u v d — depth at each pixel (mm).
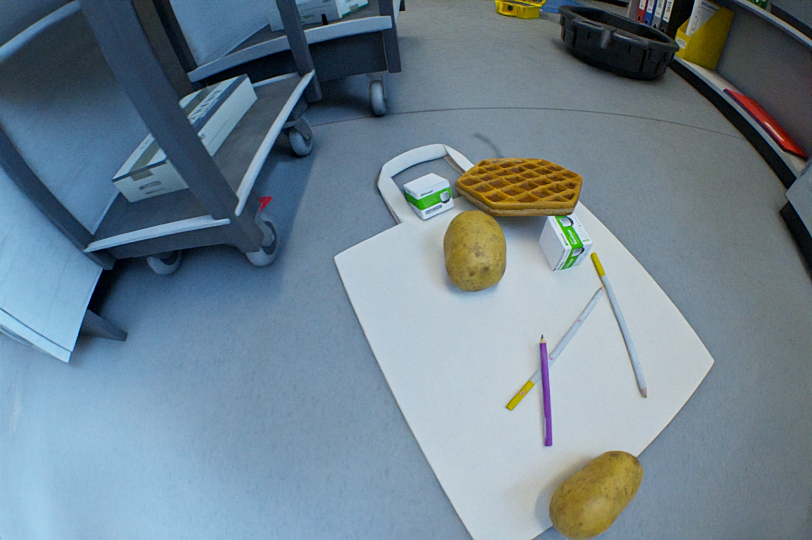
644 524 195
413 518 239
